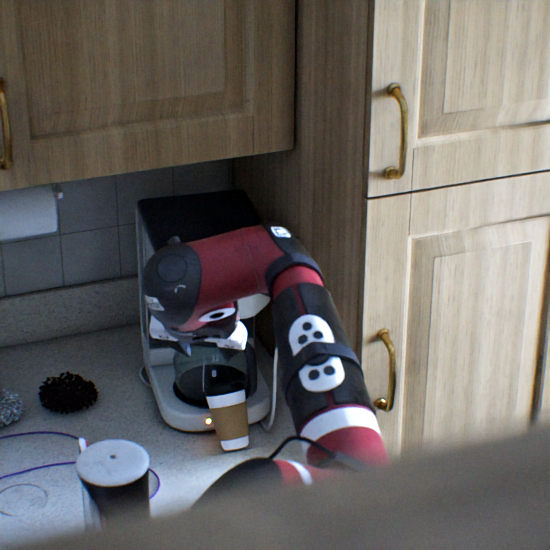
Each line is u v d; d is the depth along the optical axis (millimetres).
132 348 2630
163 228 2317
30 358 2598
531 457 247
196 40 2160
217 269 1739
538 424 256
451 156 2083
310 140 2241
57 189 2323
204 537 228
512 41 2033
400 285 2156
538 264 2239
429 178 2087
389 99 2002
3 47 2058
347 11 2016
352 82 2041
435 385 2271
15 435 2376
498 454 248
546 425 256
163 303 1740
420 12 1959
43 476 2276
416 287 2177
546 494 235
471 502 233
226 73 2204
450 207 2124
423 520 229
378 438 1577
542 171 2160
